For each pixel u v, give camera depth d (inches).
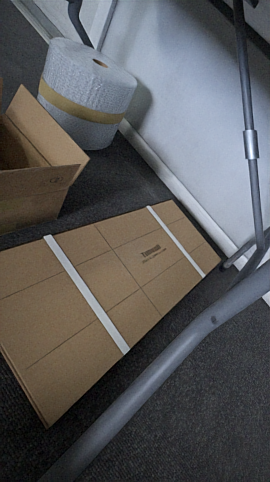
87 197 22.23
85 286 15.64
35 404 11.31
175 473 13.41
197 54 26.30
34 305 13.26
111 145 30.14
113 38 30.93
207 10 24.67
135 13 28.58
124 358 15.52
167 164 31.90
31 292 13.56
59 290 14.54
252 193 12.15
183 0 25.56
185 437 14.83
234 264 30.28
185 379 17.13
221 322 7.90
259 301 28.70
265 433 18.34
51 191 15.84
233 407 18.05
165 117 30.23
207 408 16.80
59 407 11.30
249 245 25.01
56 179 15.11
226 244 30.09
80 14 35.67
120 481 11.87
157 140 31.69
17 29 33.92
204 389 17.54
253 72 24.09
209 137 28.09
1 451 10.22
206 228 30.91
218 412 17.10
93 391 13.45
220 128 27.19
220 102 26.44
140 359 16.09
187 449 14.49
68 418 12.13
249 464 16.17
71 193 21.36
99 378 12.99
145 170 31.38
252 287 6.89
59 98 21.43
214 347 20.44
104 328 14.77
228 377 19.43
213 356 19.81
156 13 27.34
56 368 12.14
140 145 32.60
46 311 13.43
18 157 18.25
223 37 24.59
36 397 11.04
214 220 30.63
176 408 15.56
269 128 24.71
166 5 26.56
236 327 23.57
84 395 12.66
